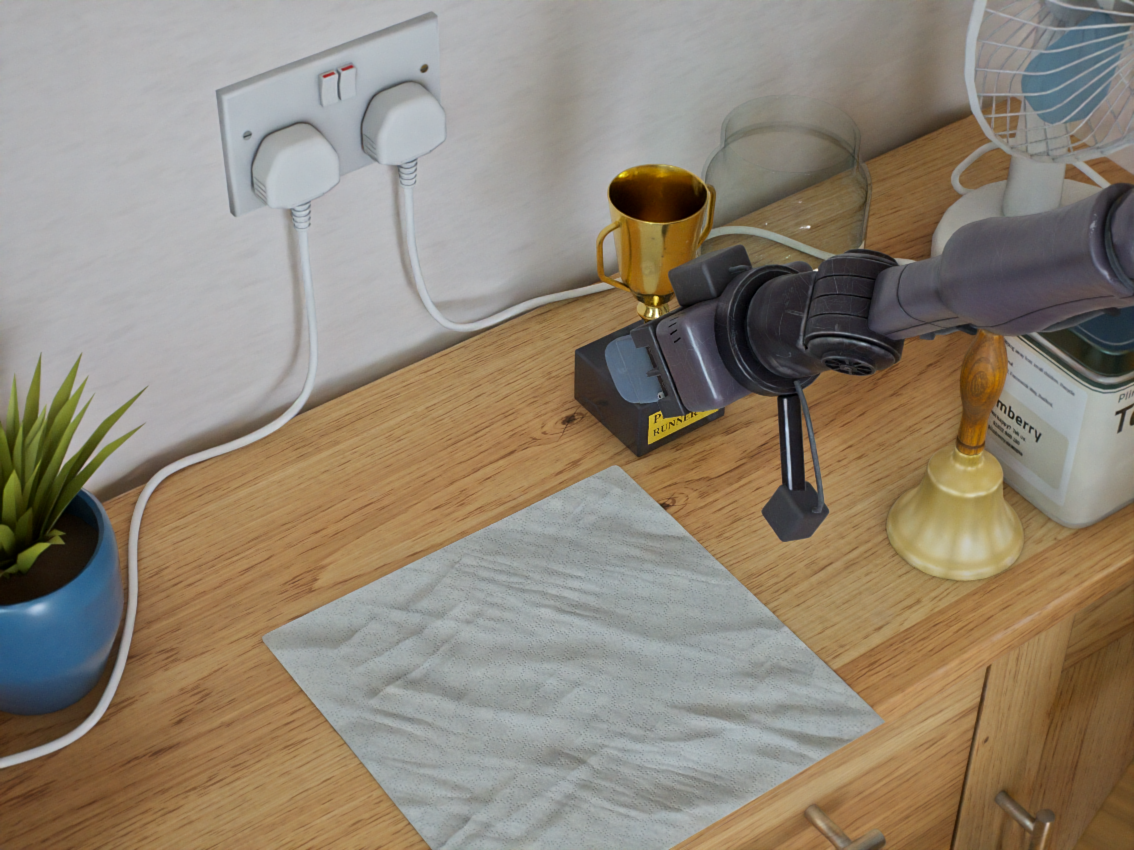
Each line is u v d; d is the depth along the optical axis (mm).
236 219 1311
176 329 1332
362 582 1300
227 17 1223
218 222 1304
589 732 1215
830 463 1378
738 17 1476
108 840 1160
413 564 1309
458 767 1197
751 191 1590
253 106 1259
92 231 1251
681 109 1494
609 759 1201
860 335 1088
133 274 1287
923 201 1581
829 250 1538
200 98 1244
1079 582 1304
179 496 1352
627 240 1299
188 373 1359
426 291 1405
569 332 1470
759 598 1293
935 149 1628
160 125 1238
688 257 1312
